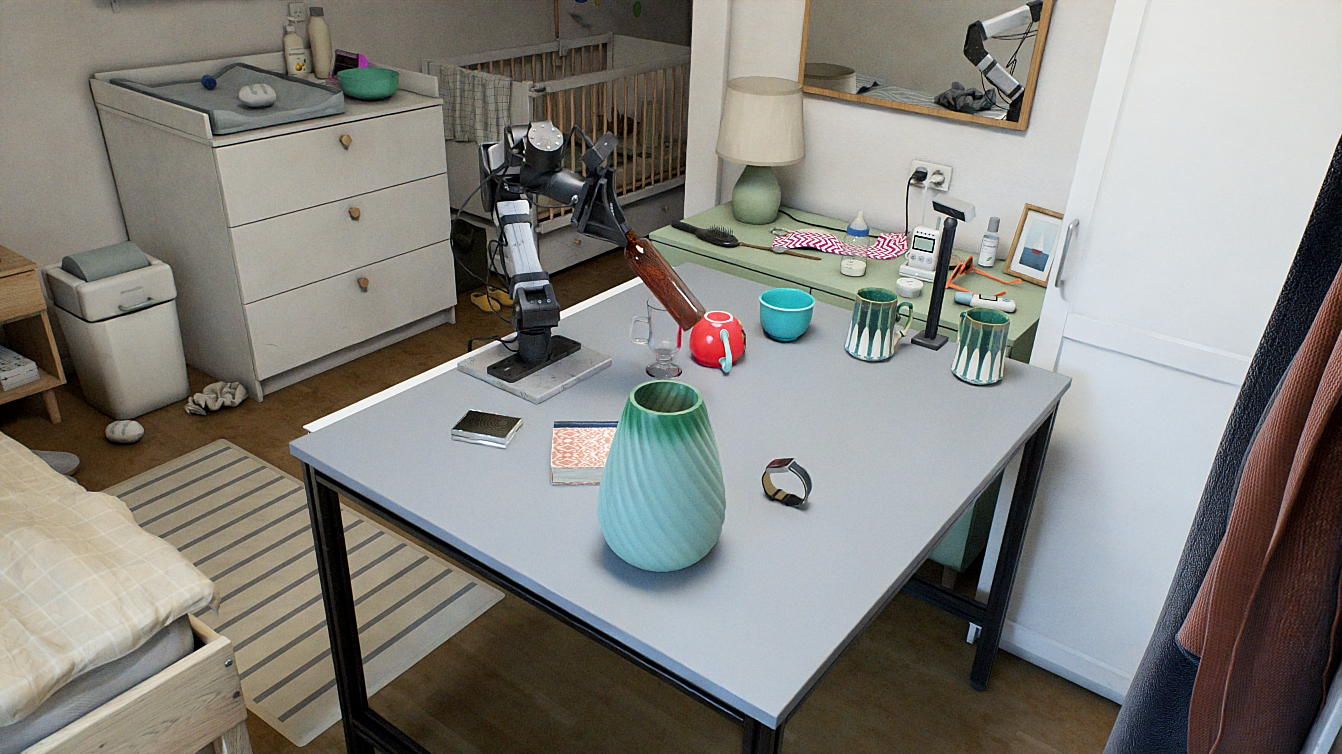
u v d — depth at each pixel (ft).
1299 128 5.500
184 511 9.293
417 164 11.814
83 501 6.445
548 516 4.896
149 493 9.525
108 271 10.209
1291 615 2.979
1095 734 7.364
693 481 4.296
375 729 6.216
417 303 12.493
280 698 7.328
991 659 7.504
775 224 9.265
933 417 5.937
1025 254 8.240
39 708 5.391
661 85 16.554
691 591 4.439
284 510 9.362
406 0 13.677
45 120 10.600
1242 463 3.489
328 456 5.298
